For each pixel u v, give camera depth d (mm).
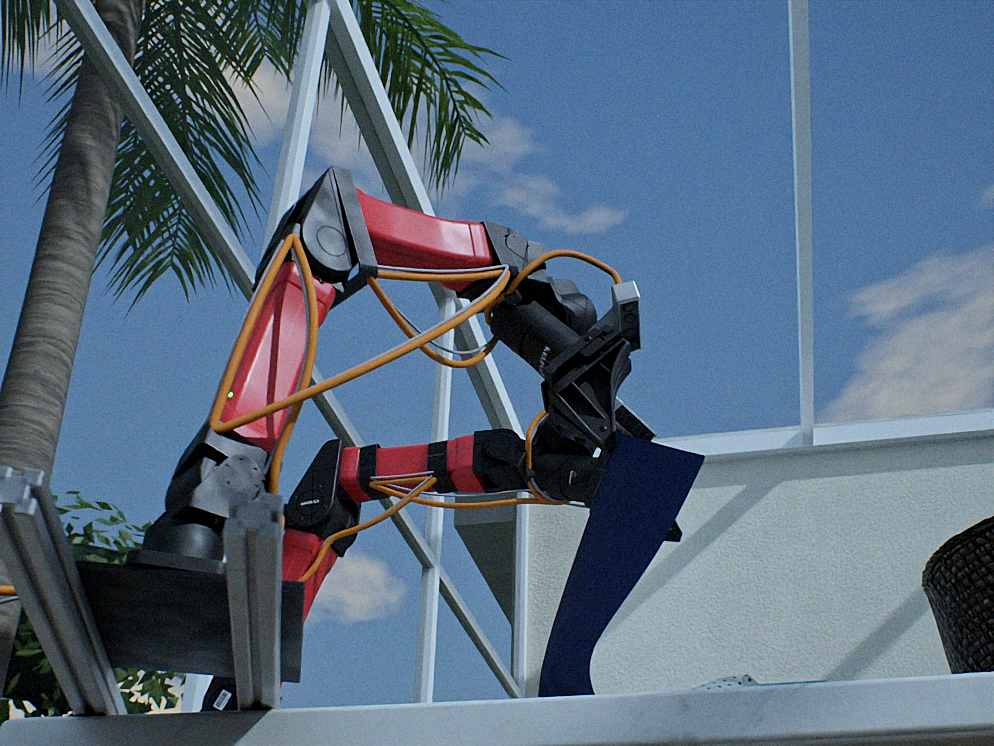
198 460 910
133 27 6080
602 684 5209
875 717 798
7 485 647
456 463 1474
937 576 993
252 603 746
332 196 1098
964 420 5439
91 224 5377
